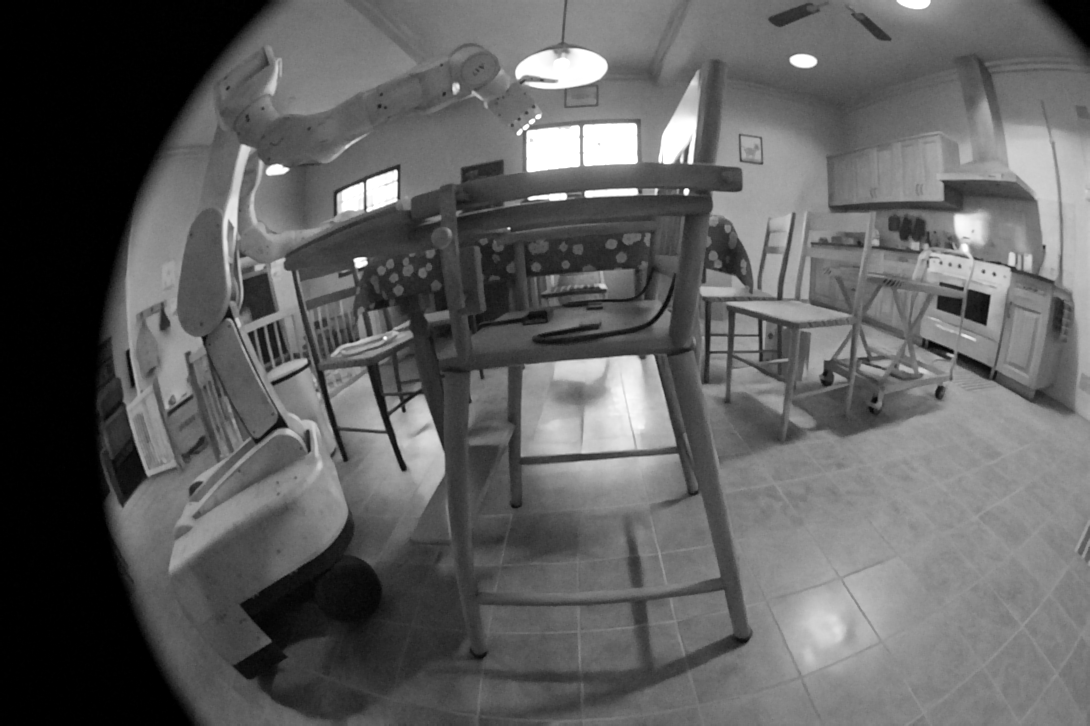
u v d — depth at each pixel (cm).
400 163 285.7
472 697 44.6
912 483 98.7
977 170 156.3
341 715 29.4
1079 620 28.5
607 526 91.5
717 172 29.9
